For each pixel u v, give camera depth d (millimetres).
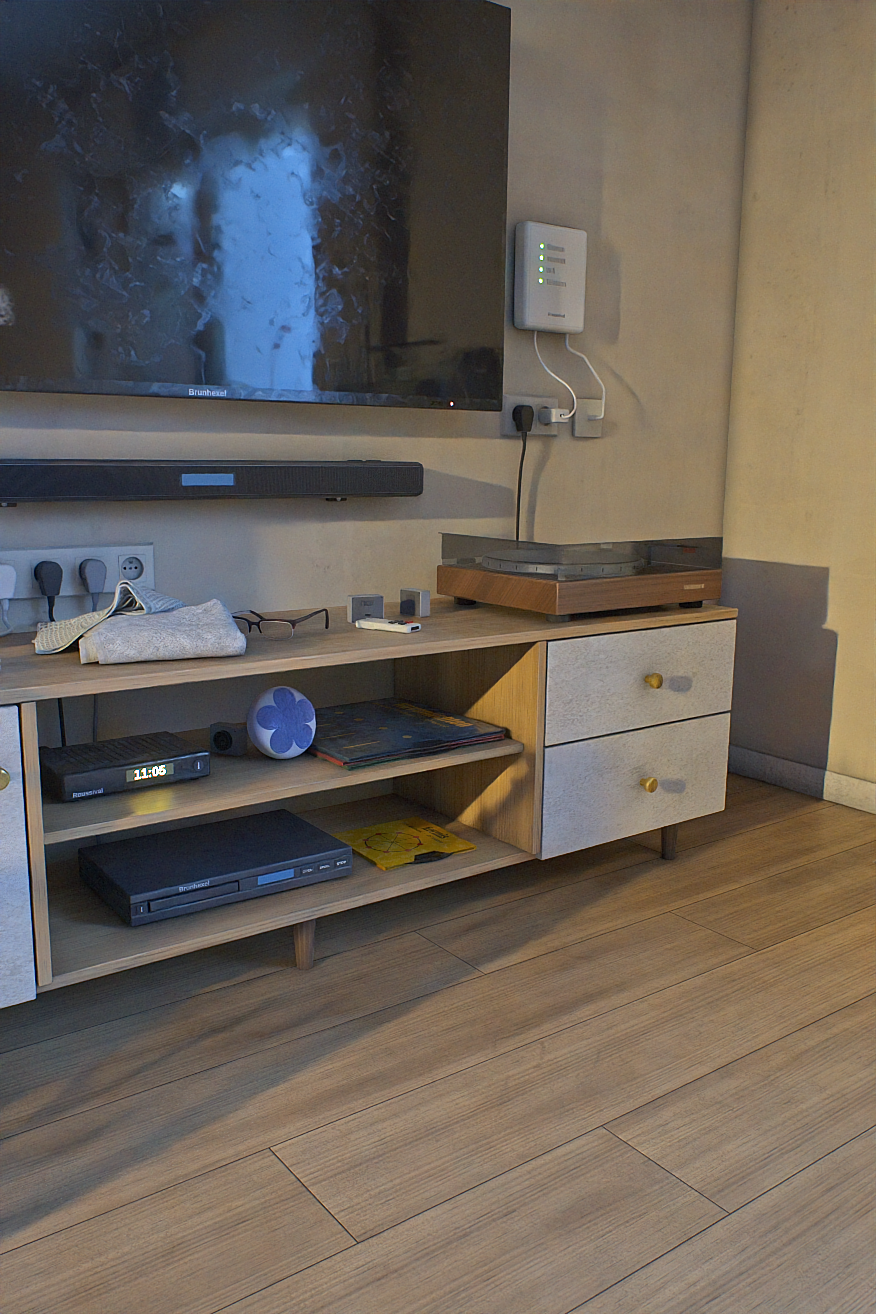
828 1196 1174
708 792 2100
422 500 2168
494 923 1855
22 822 1322
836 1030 1518
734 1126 1296
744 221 2575
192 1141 1256
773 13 2455
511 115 2147
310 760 1713
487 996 1603
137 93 1615
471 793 1966
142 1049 1449
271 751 1682
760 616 2656
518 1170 1212
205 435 1877
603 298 2366
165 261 1680
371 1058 1435
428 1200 1161
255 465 1834
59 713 1778
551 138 2214
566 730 1846
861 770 2477
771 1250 1093
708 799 2104
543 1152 1244
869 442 2378
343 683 2126
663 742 1999
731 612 2055
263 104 1732
